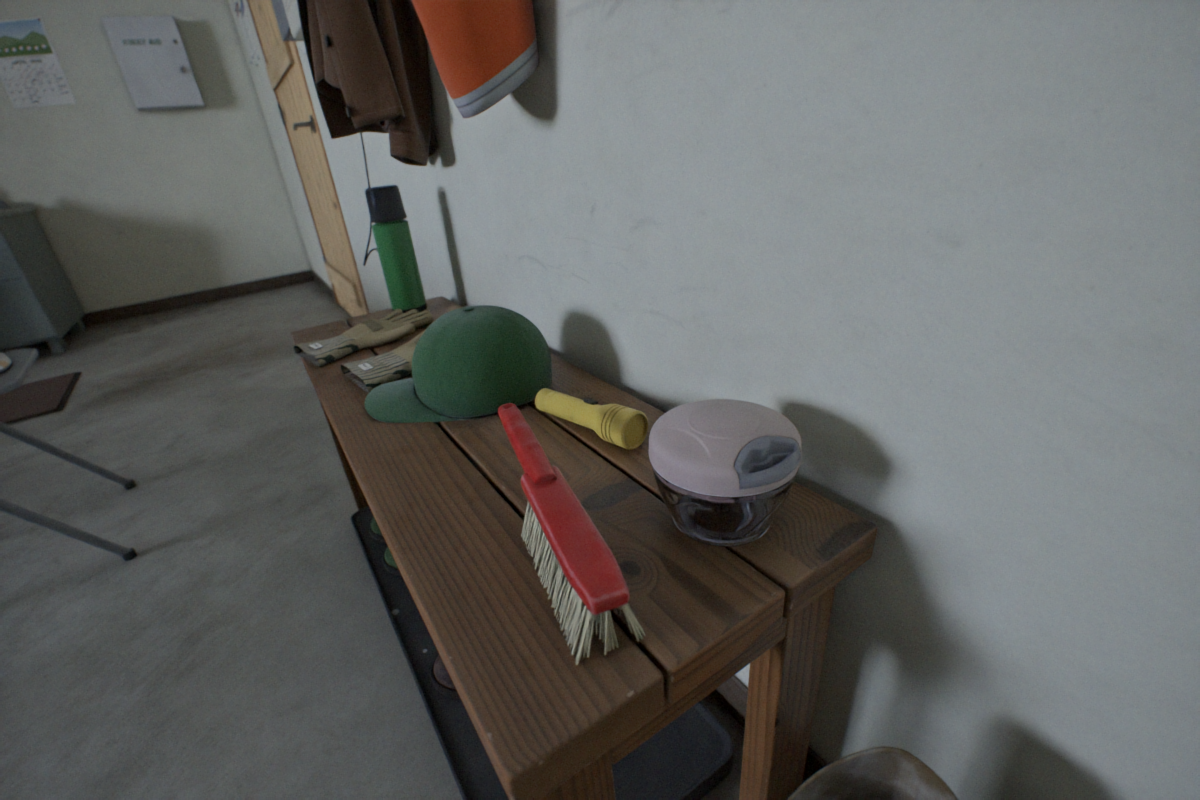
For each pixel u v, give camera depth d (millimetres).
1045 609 379
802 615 479
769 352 522
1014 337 343
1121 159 277
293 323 3049
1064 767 402
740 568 424
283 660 959
